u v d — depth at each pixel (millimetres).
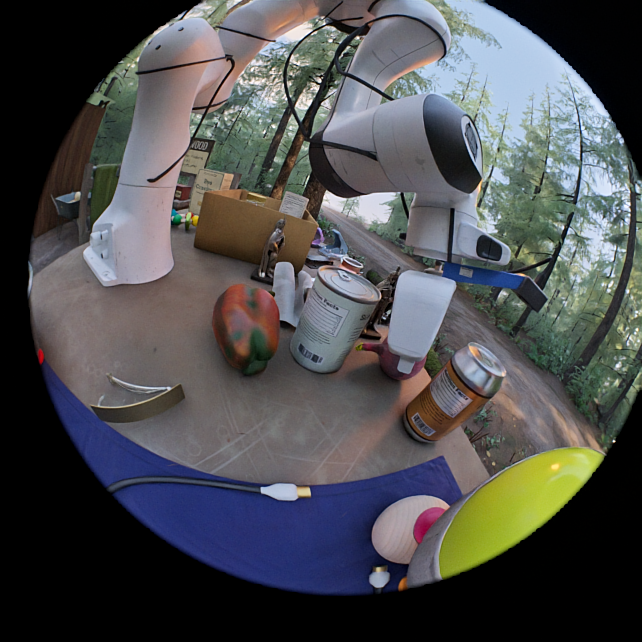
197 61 66
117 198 120
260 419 136
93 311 92
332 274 226
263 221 379
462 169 112
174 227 392
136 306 152
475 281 193
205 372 149
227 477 73
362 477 113
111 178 819
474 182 132
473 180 127
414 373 233
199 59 65
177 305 200
